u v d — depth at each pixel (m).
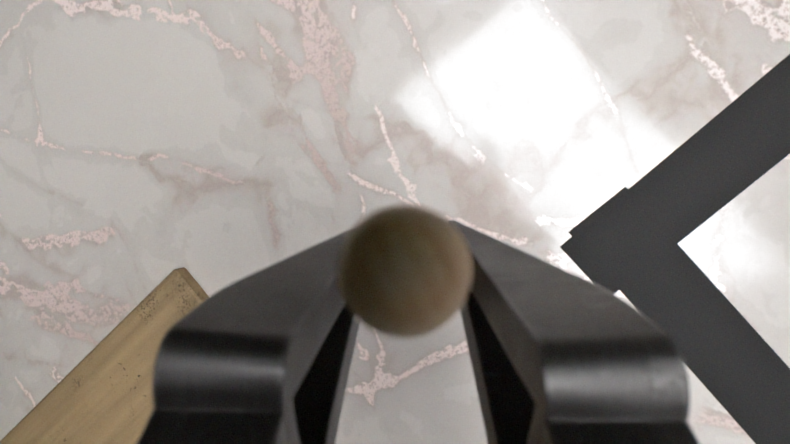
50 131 0.349
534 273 0.098
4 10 0.351
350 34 0.303
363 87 0.304
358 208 0.309
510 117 0.288
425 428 0.309
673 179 0.273
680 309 0.276
